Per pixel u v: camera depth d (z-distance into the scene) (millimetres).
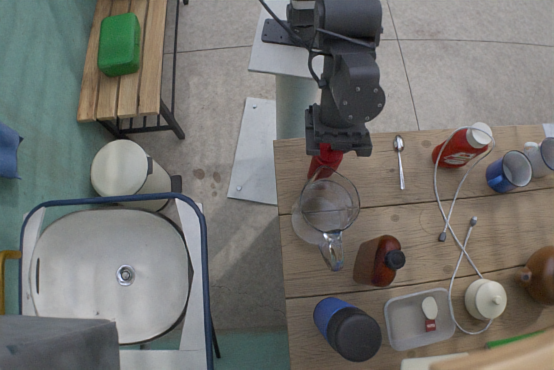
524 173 730
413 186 776
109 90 1302
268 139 1712
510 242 738
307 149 493
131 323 792
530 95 1815
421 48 1886
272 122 1737
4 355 206
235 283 1536
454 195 770
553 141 735
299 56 825
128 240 855
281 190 773
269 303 1512
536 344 108
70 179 1219
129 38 1265
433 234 745
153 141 1722
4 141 789
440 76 1836
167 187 1569
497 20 1966
